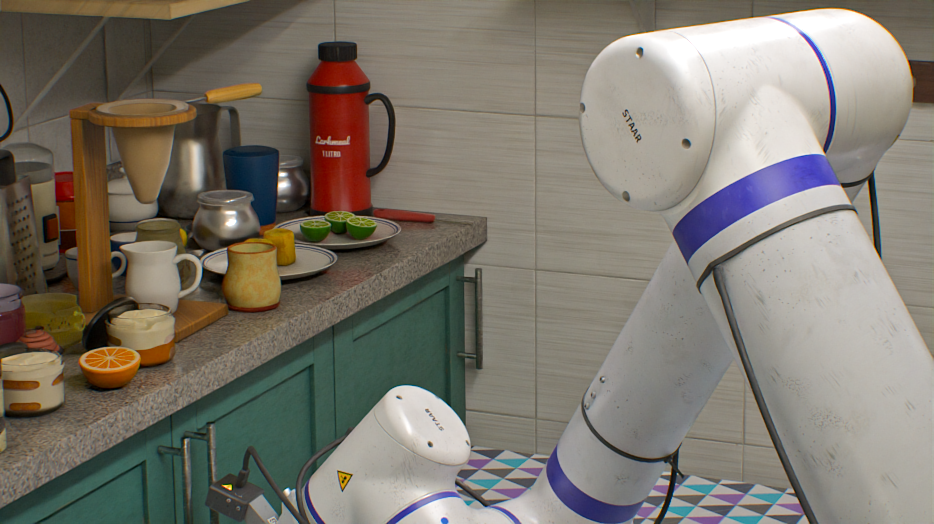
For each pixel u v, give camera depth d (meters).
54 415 2.545
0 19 3.318
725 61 1.620
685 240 1.637
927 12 3.191
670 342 1.898
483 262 3.570
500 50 3.473
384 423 2.027
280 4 3.612
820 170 1.621
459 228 3.464
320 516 2.067
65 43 3.495
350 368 3.217
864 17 1.751
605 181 1.668
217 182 3.541
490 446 3.640
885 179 3.272
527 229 3.525
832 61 1.686
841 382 1.557
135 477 2.700
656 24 3.360
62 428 2.497
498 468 2.927
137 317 2.743
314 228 3.328
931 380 1.573
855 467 1.547
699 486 2.851
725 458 3.476
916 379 1.564
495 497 2.818
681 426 1.965
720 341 1.890
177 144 3.528
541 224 3.513
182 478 2.721
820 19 1.722
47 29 3.446
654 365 1.917
